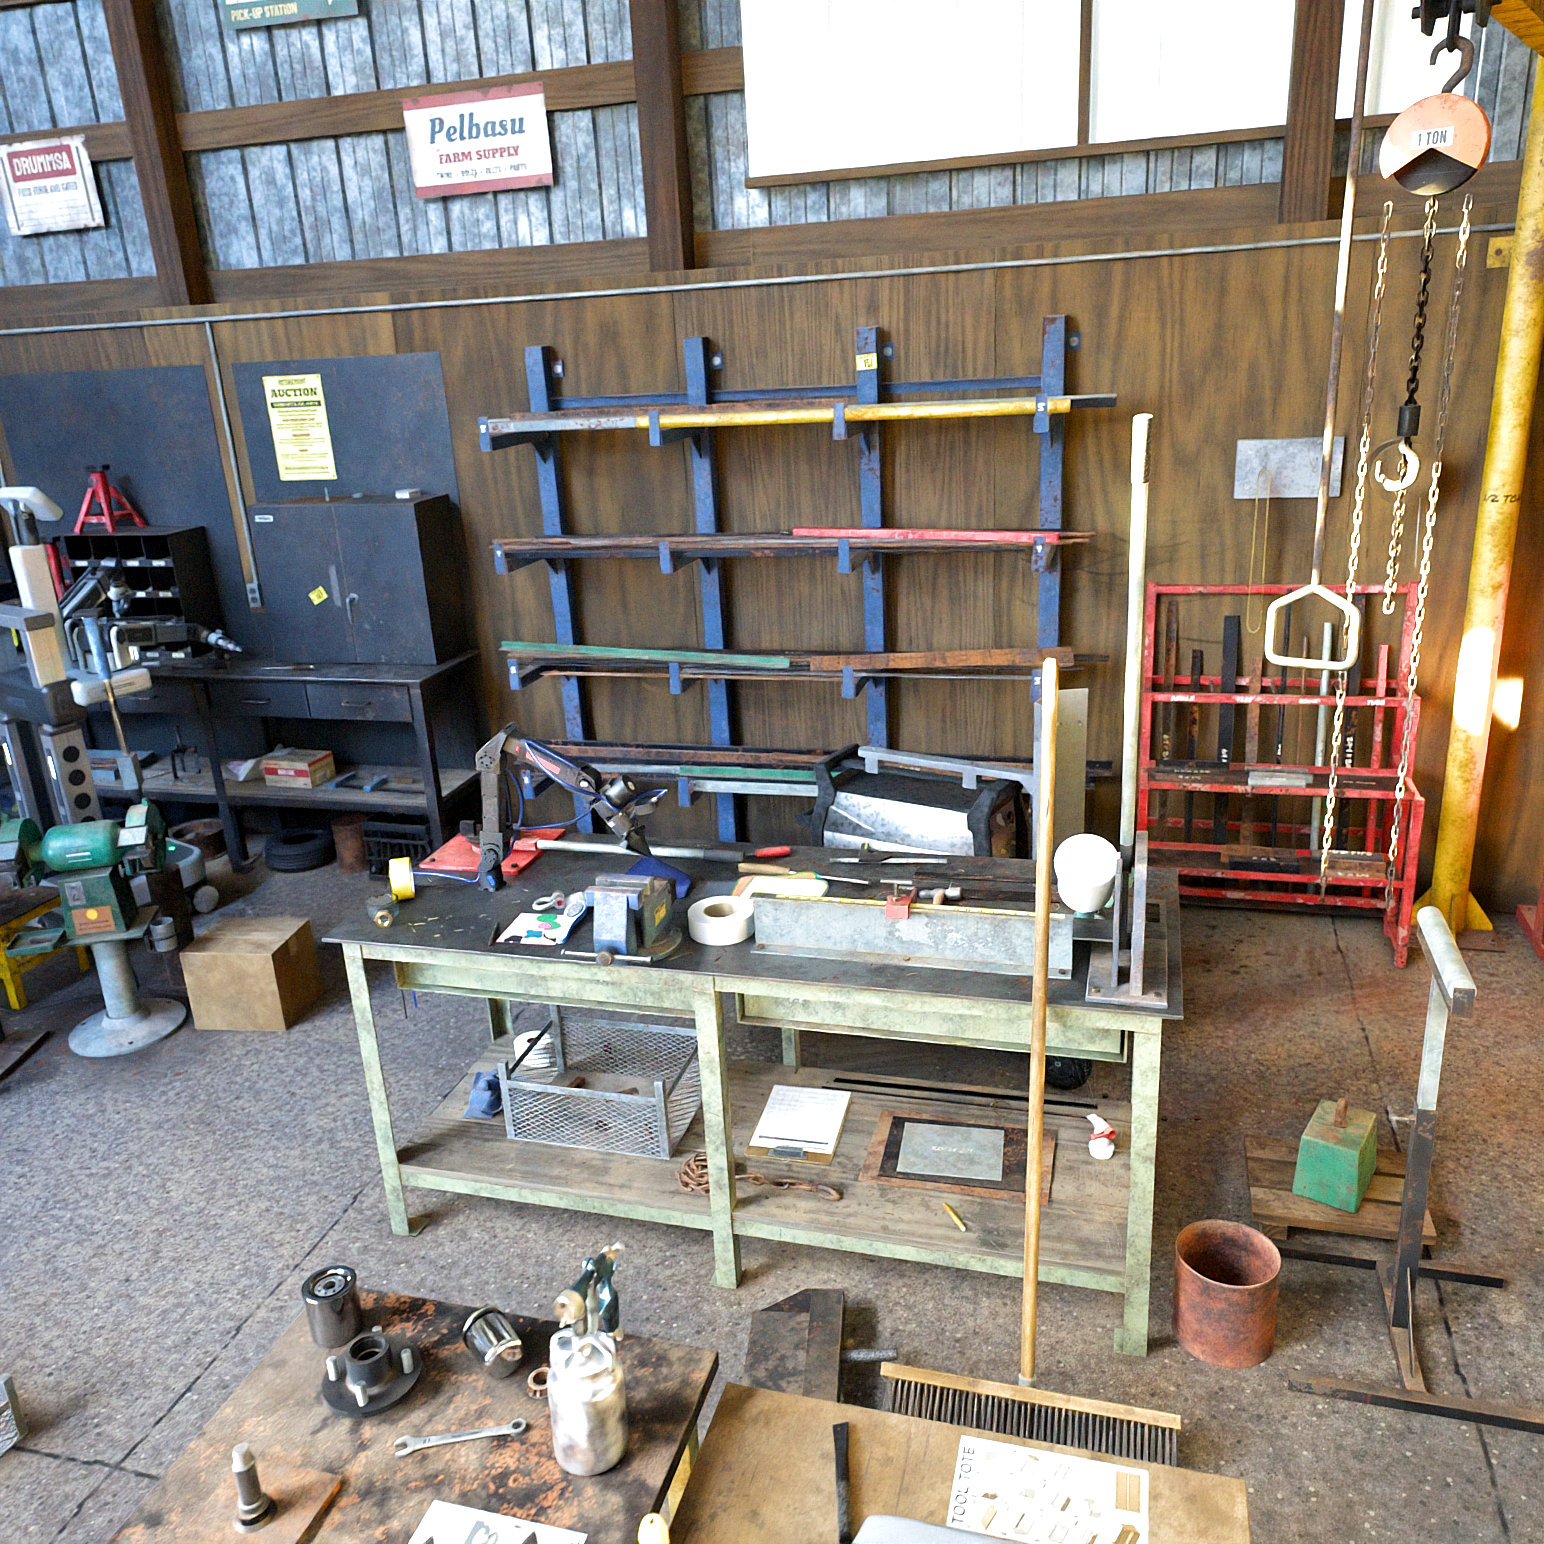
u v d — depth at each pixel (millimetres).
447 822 6014
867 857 3380
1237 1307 2799
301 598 5505
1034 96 4531
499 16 4954
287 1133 3909
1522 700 4544
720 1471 1717
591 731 5642
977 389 4718
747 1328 3042
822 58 4687
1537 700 4531
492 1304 3167
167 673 5580
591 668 5541
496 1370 1808
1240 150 4408
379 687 5348
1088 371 4592
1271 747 4839
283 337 5442
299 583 5484
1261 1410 2741
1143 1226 2784
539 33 4932
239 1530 1604
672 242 4869
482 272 5262
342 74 5201
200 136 5416
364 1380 1775
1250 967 4527
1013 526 4842
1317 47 4106
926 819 4013
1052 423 4290
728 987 2893
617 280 4962
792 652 5116
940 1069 4029
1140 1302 2849
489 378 5241
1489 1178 3403
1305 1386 2770
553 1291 3197
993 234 4674
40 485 6040
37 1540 2620
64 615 5185
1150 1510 1627
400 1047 4345
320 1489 1655
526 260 5193
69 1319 3211
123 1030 4493
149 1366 3046
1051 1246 2928
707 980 2896
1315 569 2265
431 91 5082
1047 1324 3001
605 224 5115
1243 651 4754
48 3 5457
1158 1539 1589
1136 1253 2811
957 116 4631
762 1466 1720
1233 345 4435
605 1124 3460
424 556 5298
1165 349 4499
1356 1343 2899
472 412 5310
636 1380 1807
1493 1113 3665
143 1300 3258
